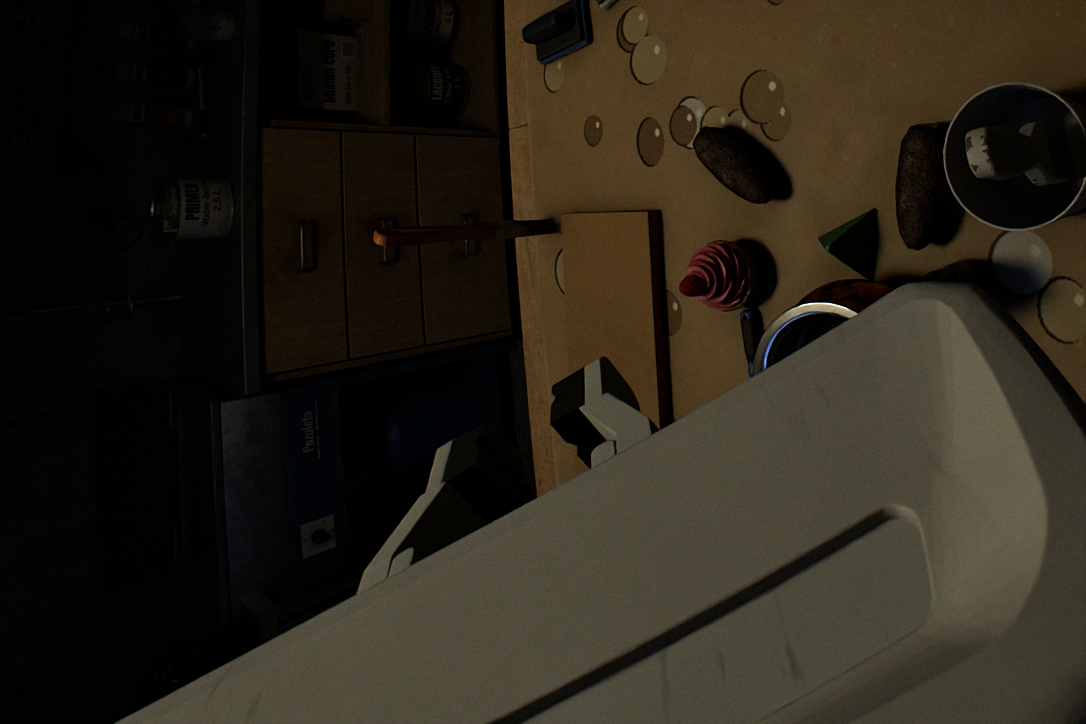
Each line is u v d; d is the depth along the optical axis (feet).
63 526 5.012
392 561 0.415
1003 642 0.178
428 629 0.318
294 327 5.176
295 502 5.072
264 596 4.755
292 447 5.152
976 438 0.264
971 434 0.268
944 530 0.244
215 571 4.703
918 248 1.693
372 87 6.530
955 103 1.752
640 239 2.312
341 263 5.594
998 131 1.036
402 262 6.046
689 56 2.316
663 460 0.351
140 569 5.227
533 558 0.330
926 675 0.183
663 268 2.314
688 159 2.284
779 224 2.050
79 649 4.875
